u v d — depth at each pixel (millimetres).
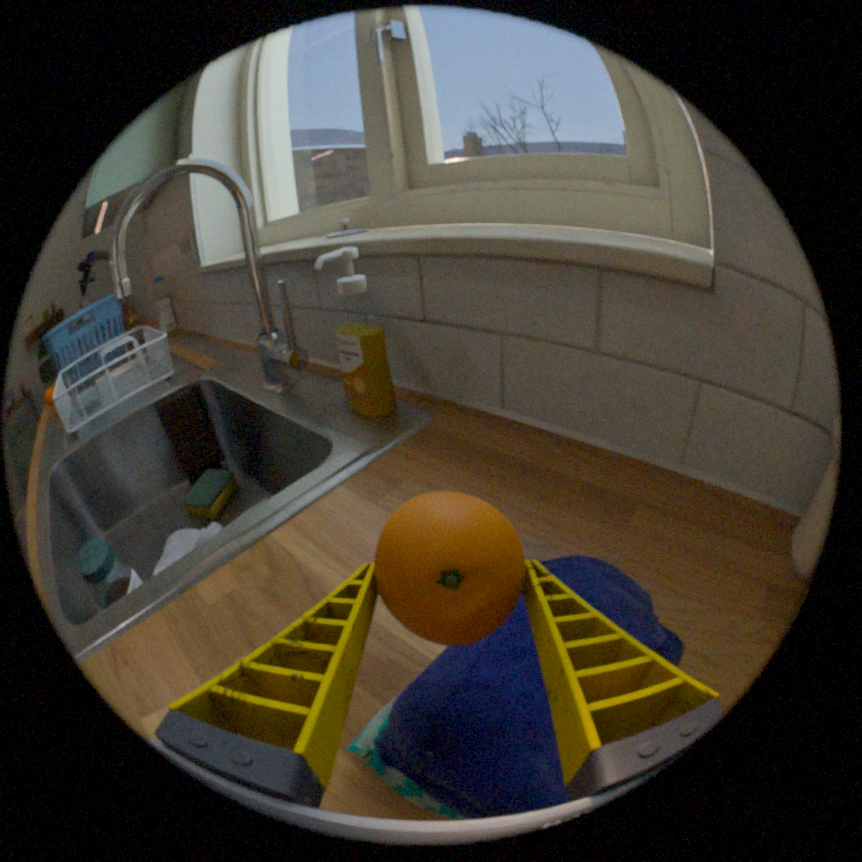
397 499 332
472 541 106
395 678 194
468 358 434
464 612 99
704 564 222
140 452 589
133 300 1788
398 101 486
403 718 117
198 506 562
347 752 151
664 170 300
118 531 548
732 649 152
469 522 110
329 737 62
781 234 149
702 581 210
